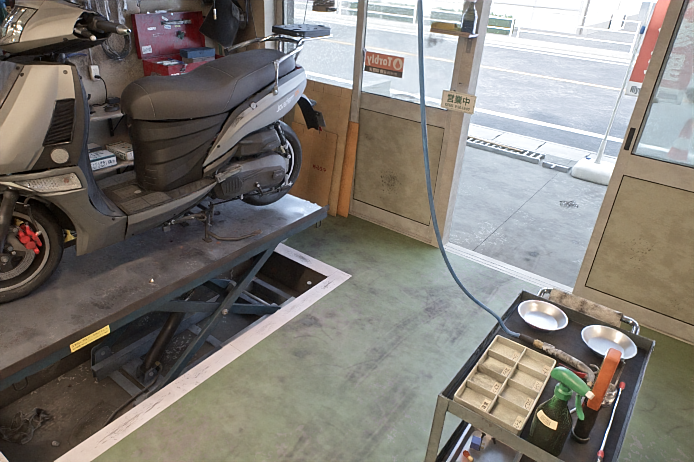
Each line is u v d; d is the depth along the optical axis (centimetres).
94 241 197.5
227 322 303.4
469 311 286.4
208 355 267.2
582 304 160.1
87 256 230.5
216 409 215.5
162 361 271.9
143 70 339.8
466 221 387.2
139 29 325.3
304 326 266.9
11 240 186.7
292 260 325.6
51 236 197.5
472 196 429.9
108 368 259.2
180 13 345.4
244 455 196.5
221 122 222.0
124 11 316.4
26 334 182.8
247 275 260.2
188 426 207.0
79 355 264.1
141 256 232.9
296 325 267.3
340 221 375.8
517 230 378.5
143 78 208.7
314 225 367.9
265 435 205.2
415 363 246.8
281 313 275.5
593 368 139.5
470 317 281.5
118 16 311.8
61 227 202.8
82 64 306.5
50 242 198.5
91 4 299.3
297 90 250.1
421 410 221.1
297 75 248.6
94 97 319.1
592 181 473.1
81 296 204.2
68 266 222.5
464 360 250.6
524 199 430.3
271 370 237.4
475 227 379.1
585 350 146.0
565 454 114.1
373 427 211.6
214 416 212.2
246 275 260.3
